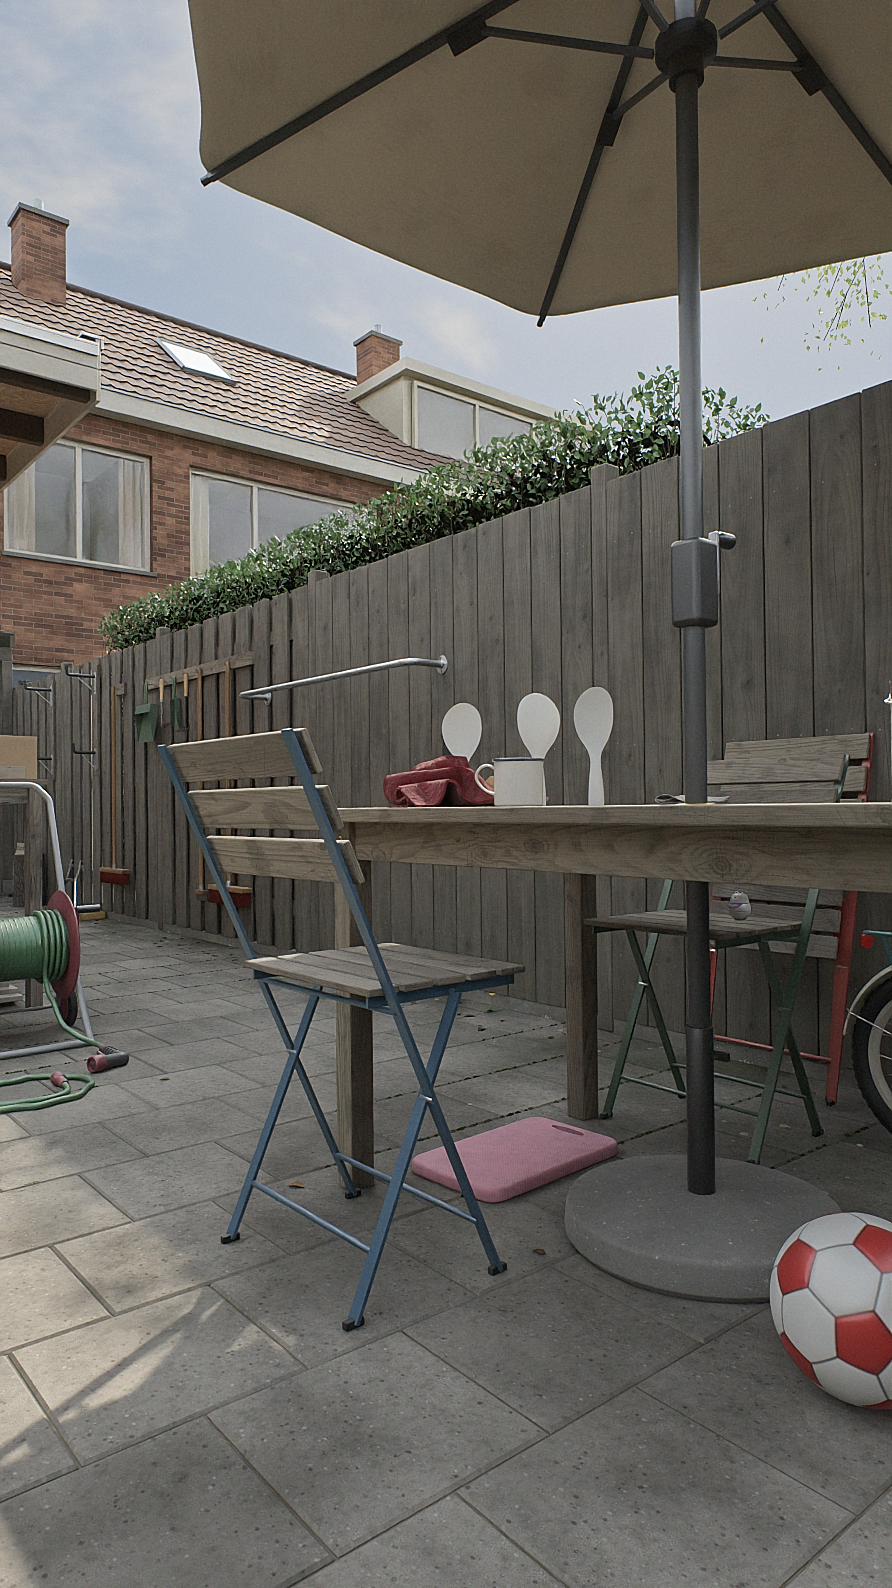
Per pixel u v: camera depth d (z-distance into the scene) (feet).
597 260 8.072
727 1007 9.294
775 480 8.888
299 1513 3.382
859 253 7.743
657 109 6.804
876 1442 3.709
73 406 12.422
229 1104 8.062
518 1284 4.964
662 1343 4.407
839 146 6.949
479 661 12.064
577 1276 5.044
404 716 13.265
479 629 12.063
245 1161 6.729
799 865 3.810
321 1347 4.404
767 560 8.953
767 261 7.872
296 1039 5.812
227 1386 4.115
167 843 19.353
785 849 3.857
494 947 11.859
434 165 6.962
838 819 3.463
